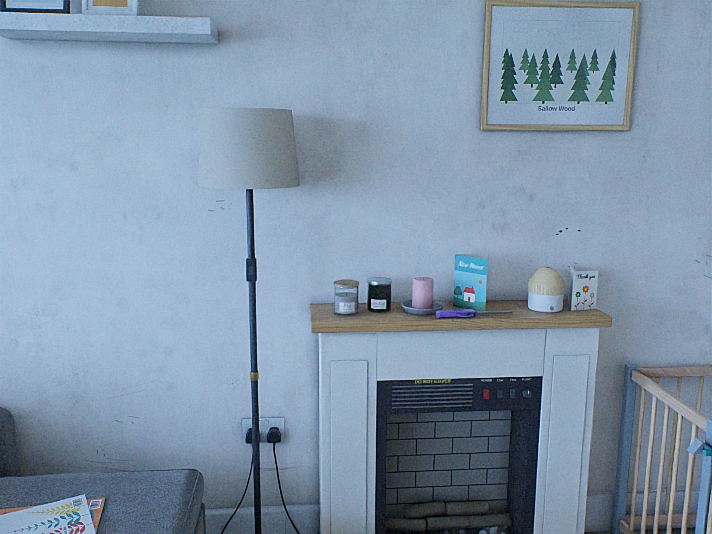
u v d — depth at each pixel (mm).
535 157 2182
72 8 1971
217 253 2150
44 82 2003
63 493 1892
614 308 2310
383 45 2070
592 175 2211
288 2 2020
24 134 2027
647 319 2330
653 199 2246
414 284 2090
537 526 2200
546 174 2196
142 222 2109
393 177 2153
